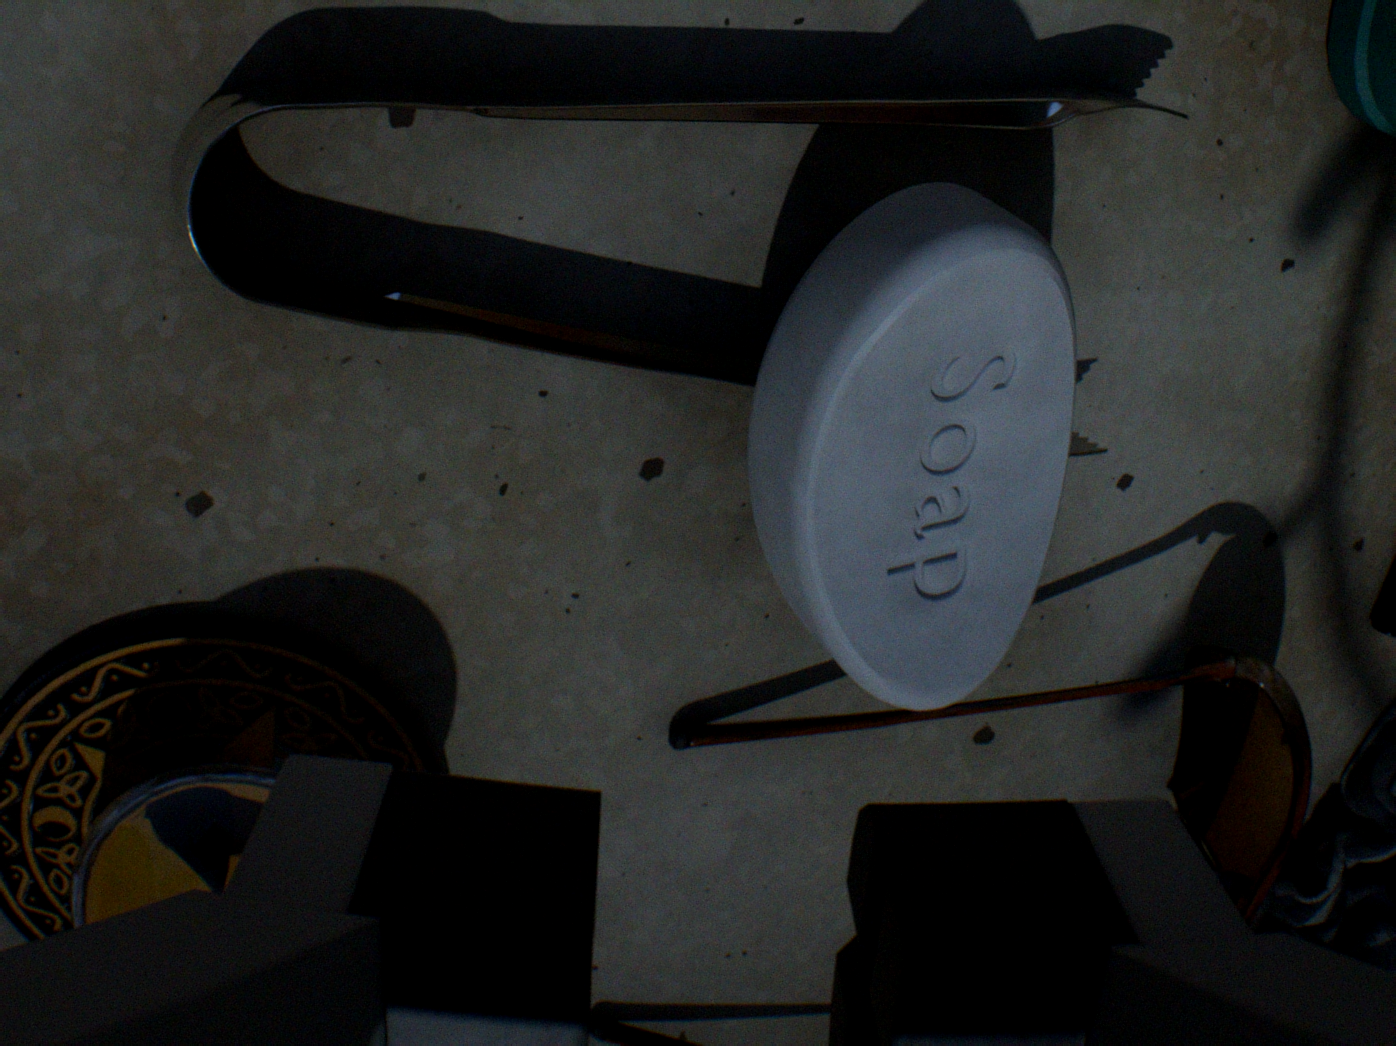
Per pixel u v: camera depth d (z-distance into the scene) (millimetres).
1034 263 277
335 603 292
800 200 319
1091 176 347
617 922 327
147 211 270
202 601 281
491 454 301
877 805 75
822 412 277
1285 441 383
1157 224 356
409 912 61
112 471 272
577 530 310
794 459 281
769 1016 348
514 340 288
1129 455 363
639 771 323
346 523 291
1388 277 390
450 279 293
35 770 267
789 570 290
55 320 265
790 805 340
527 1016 60
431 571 299
